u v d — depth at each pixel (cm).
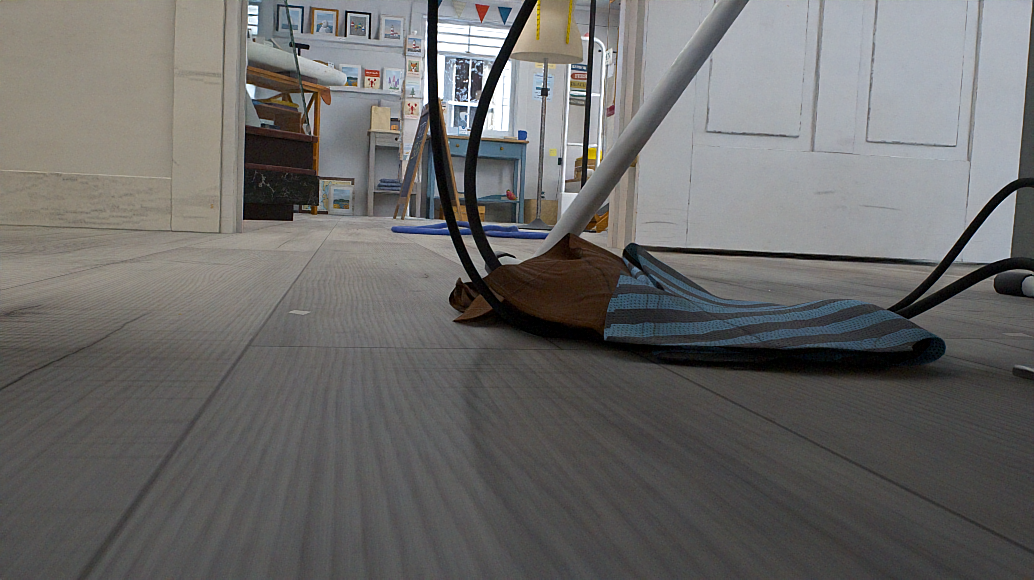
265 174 309.7
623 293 40.0
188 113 157.2
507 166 790.5
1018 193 190.1
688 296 46.5
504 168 790.1
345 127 752.1
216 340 35.5
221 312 44.7
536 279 42.5
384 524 15.6
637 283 41.7
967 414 27.8
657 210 171.6
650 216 171.7
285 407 24.4
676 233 172.1
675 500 17.8
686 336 37.4
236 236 149.3
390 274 77.4
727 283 87.7
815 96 170.9
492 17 770.8
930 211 172.3
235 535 14.7
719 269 115.8
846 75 169.5
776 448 22.4
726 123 170.6
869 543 15.8
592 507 17.2
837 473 20.3
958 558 15.1
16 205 152.1
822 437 23.9
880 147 172.1
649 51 168.5
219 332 37.8
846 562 14.8
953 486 19.6
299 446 20.5
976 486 19.7
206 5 156.0
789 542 15.7
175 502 16.1
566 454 21.0
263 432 21.5
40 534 14.2
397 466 19.3
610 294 40.6
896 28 169.2
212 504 16.2
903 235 172.7
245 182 301.1
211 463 18.7
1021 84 170.0
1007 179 171.8
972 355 42.1
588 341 40.8
